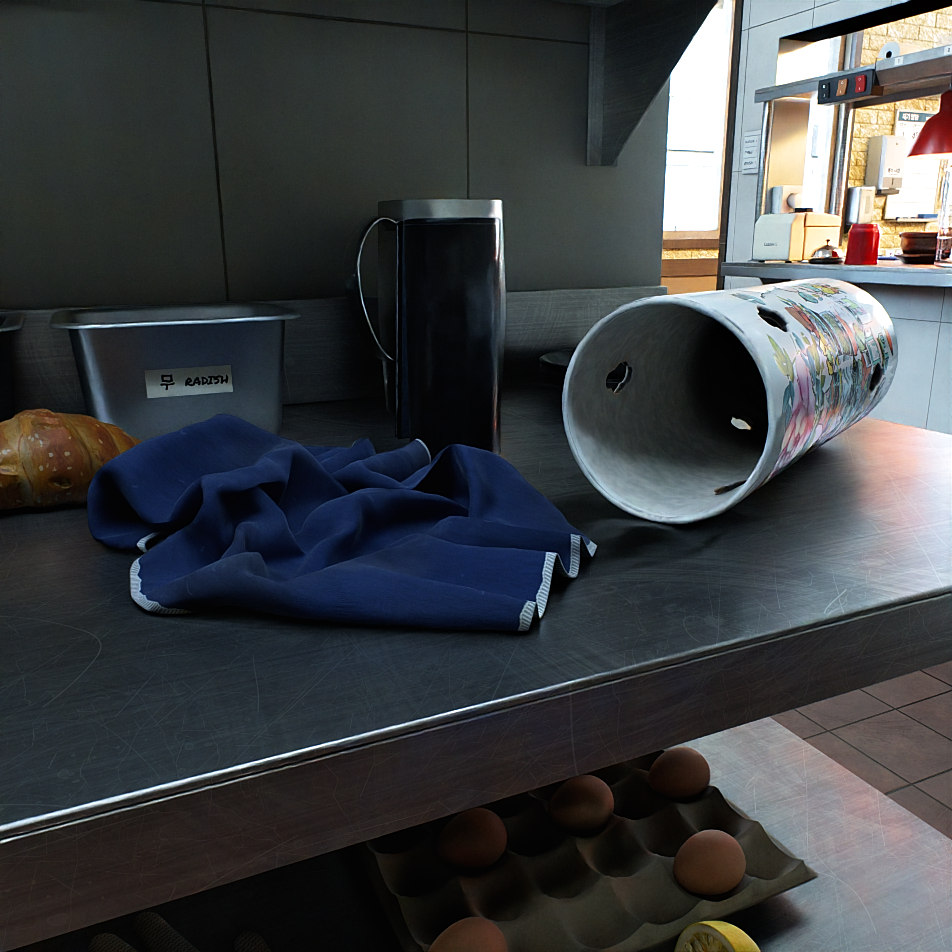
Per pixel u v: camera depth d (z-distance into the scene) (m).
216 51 0.742
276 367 0.646
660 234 0.980
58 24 0.689
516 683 0.302
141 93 0.725
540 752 0.304
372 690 0.298
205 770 0.253
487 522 0.414
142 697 0.294
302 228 0.808
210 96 0.748
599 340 0.481
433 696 0.293
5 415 0.588
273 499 0.431
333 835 0.275
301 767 0.264
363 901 0.640
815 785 0.771
